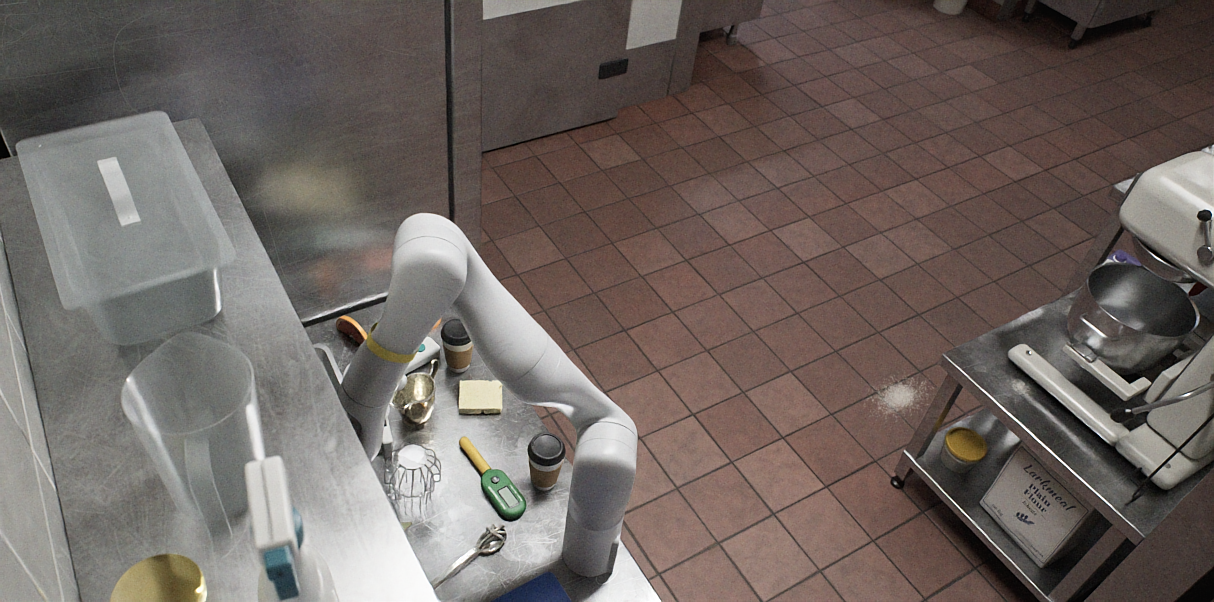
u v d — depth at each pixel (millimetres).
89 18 1280
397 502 1582
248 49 1428
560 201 3624
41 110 1327
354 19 1488
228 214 1196
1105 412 2220
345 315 1891
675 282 3336
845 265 3483
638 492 2668
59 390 971
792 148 4028
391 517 893
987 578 2556
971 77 4624
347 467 931
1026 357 2335
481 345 1193
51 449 918
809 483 2741
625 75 4028
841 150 4049
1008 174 4019
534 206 3588
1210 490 1856
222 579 833
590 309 3199
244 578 836
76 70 1316
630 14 3820
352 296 1885
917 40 4867
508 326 1180
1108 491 2110
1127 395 2111
